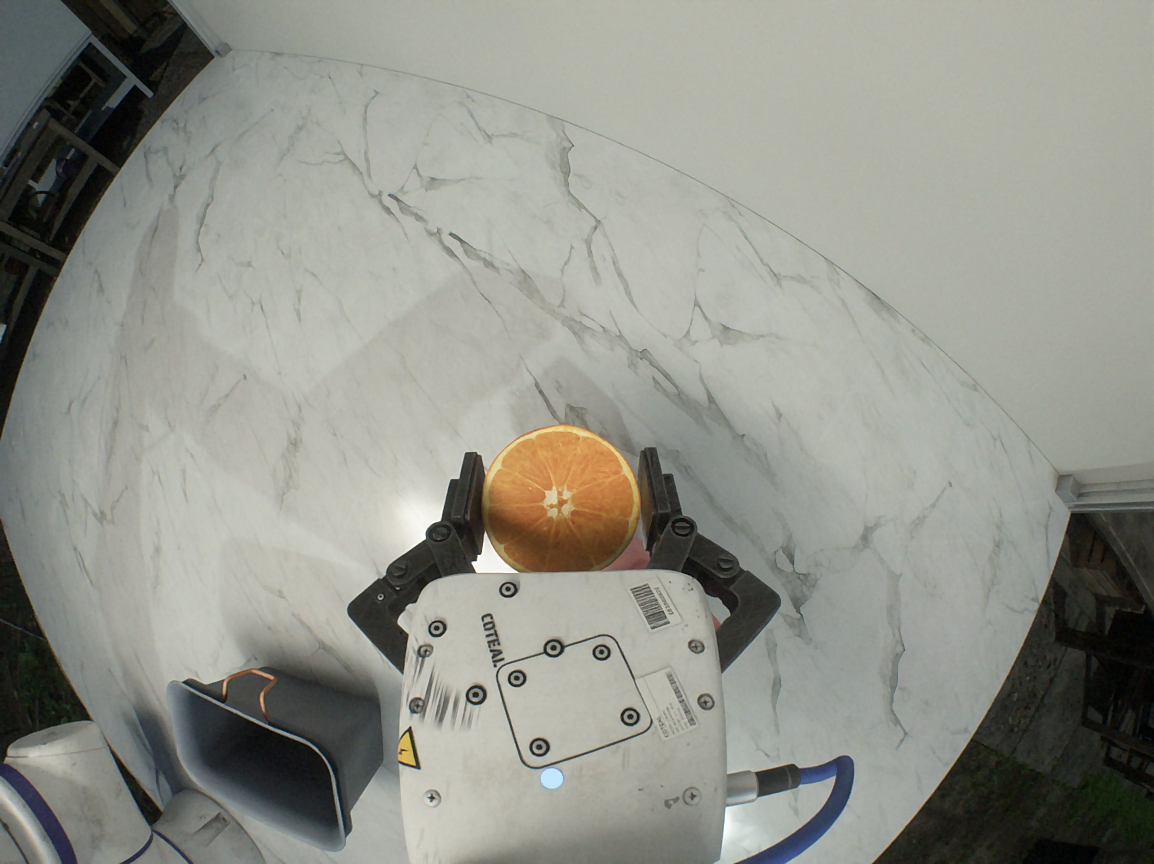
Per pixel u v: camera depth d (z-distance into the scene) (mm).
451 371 431
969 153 200
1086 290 190
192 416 448
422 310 442
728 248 432
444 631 125
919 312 384
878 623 369
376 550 411
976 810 933
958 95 169
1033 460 374
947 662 352
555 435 197
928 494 383
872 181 294
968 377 396
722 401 411
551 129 467
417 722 103
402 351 437
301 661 399
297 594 409
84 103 2009
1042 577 351
